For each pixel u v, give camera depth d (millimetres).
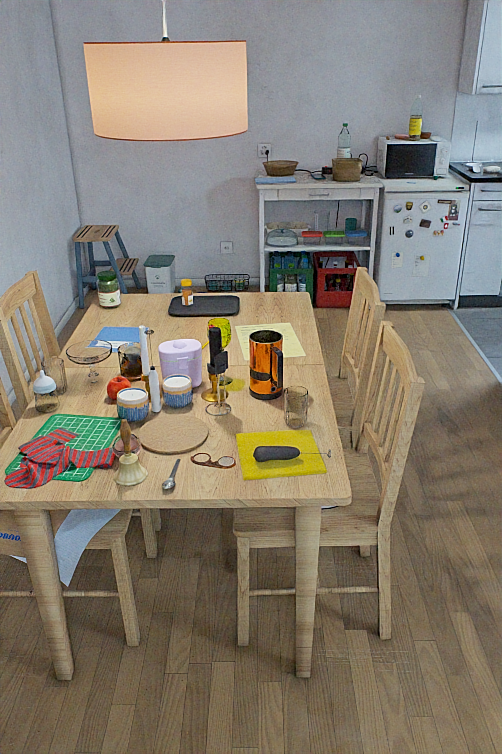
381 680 1929
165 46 1527
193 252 4941
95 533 1842
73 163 4645
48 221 4099
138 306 2632
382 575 1936
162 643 2056
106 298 2578
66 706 1868
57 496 1535
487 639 2056
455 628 2095
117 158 4629
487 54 4020
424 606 2176
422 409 3328
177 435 1747
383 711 1841
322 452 1683
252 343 1867
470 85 4153
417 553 2400
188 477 1594
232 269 5002
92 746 1762
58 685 1929
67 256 4496
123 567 1905
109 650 2036
